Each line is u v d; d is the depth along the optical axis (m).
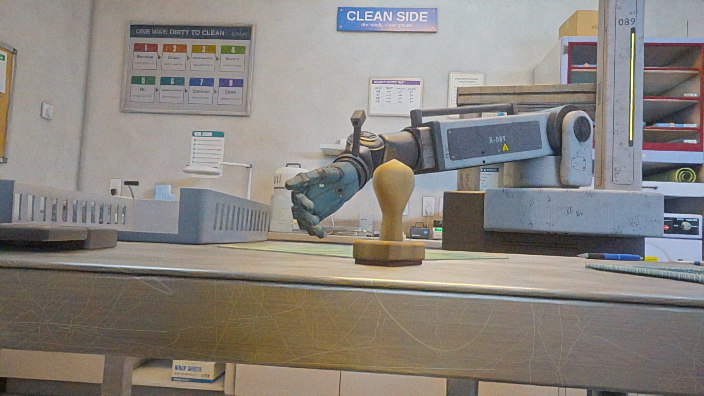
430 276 0.290
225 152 3.365
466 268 0.388
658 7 3.213
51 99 3.140
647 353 0.243
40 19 3.024
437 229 2.924
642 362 0.243
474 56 3.281
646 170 2.929
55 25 3.152
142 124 3.423
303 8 3.394
